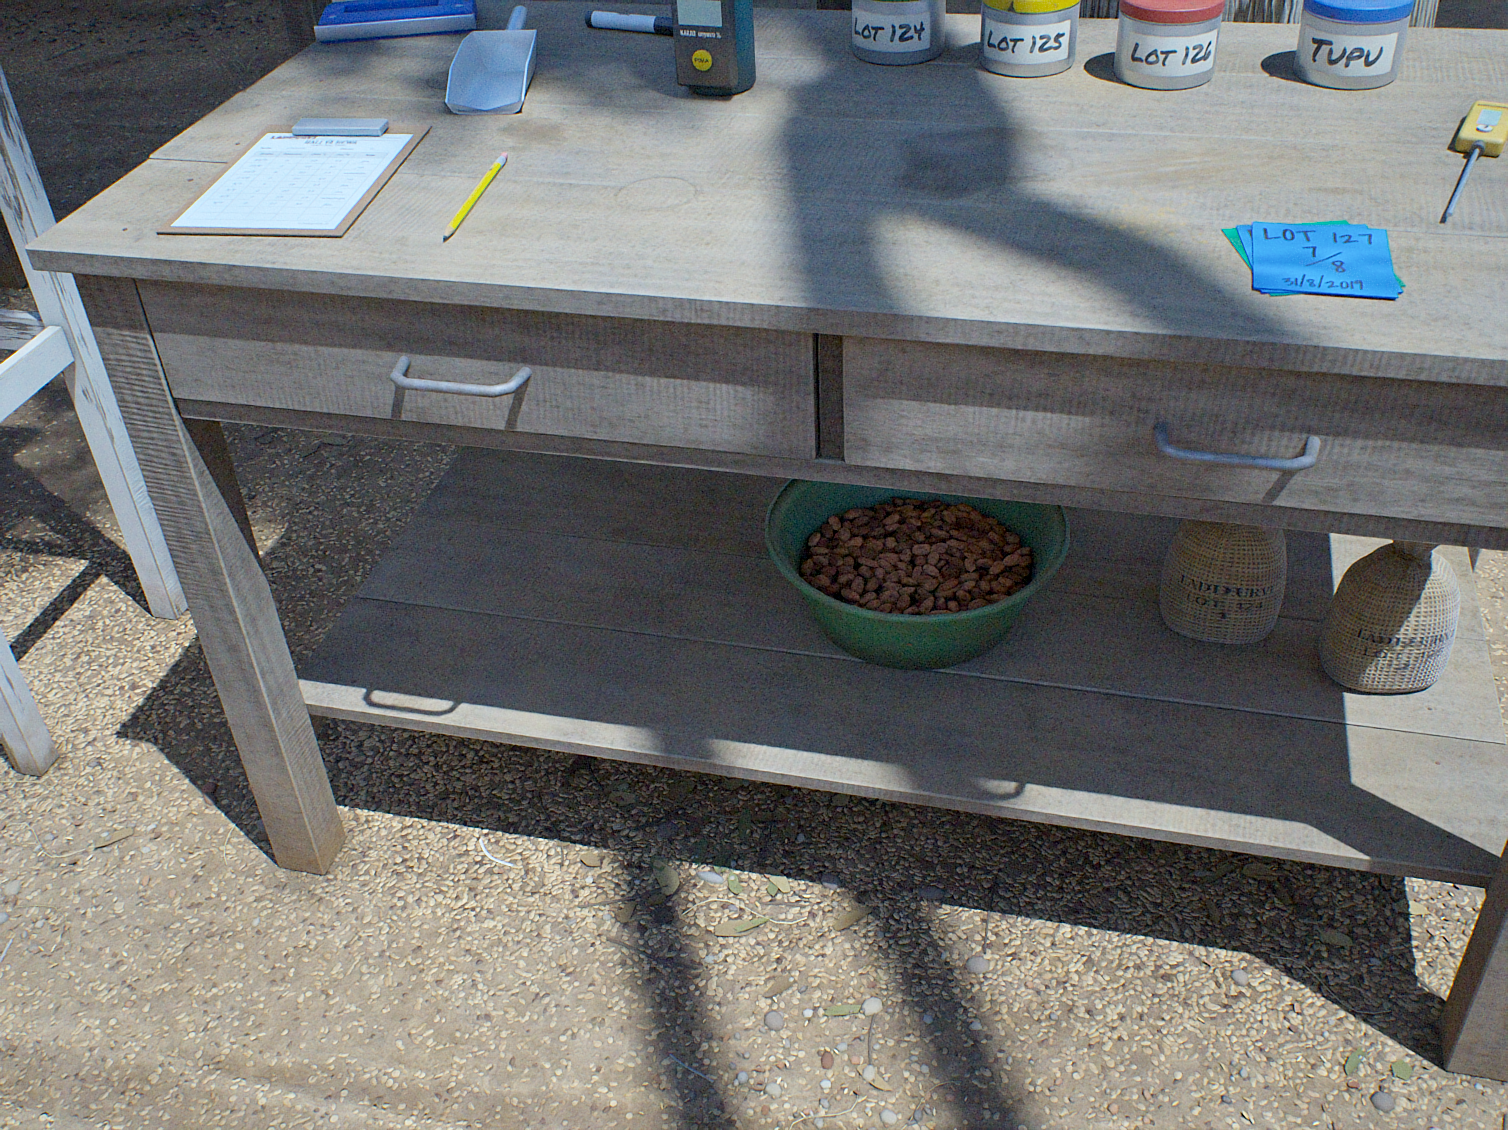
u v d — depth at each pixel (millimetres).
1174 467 1143
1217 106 1396
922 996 1579
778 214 1251
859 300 1122
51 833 1827
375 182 1338
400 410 1297
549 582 1818
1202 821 1465
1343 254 1136
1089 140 1345
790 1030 1553
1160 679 1629
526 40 1538
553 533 1903
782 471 1242
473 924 1684
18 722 1851
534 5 1743
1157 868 1701
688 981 1608
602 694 1652
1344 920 1631
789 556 1695
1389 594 1521
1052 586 1767
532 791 1845
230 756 1920
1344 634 1561
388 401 1294
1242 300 1093
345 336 1263
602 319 1189
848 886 1702
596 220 1259
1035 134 1362
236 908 1719
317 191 1326
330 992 1619
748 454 1241
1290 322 1064
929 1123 1461
